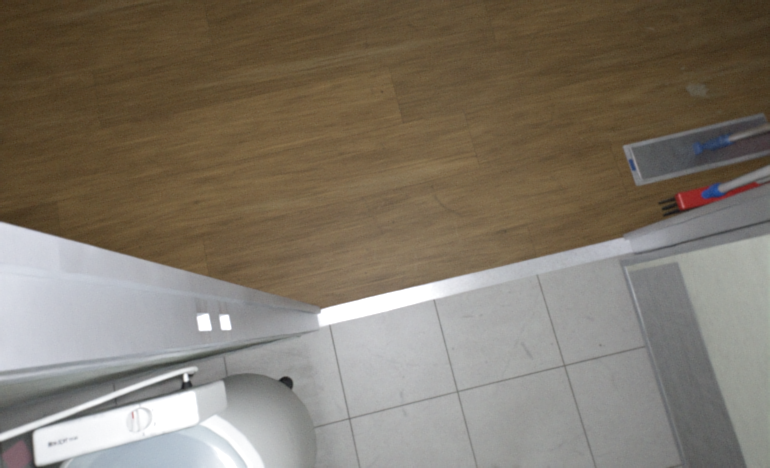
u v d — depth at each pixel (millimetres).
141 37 1634
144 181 1543
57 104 1592
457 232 1507
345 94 1593
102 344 313
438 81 1599
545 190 1529
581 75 1599
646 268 1343
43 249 257
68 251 277
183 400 791
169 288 403
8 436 579
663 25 1629
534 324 1454
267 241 1505
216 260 1495
